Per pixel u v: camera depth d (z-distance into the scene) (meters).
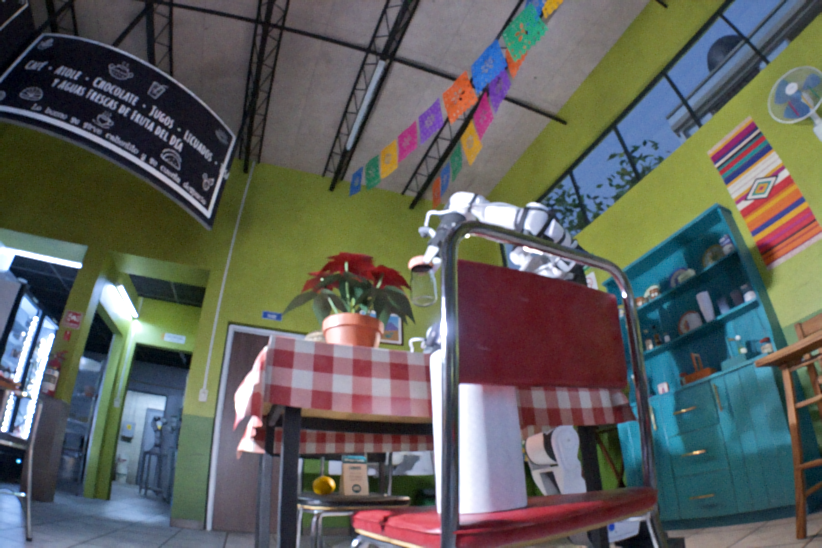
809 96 1.769
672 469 2.053
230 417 3.543
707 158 2.639
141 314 4.936
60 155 3.928
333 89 4.233
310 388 0.662
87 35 3.206
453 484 0.397
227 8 3.285
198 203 2.834
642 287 3.064
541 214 1.312
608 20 3.517
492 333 0.517
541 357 0.531
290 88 4.173
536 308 0.561
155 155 2.522
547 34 3.701
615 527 1.115
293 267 4.553
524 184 5.036
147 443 8.787
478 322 0.517
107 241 3.754
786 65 2.016
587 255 0.642
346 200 5.347
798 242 1.912
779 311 1.973
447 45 3.828
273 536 2.990
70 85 2.140
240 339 3.975
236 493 3.202
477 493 0.460
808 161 1.882
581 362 0.561
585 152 4.102
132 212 4.037
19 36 1.999
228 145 3.300
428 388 0.743
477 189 5.780
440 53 3.908
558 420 0.817
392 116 4.608
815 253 1.801
